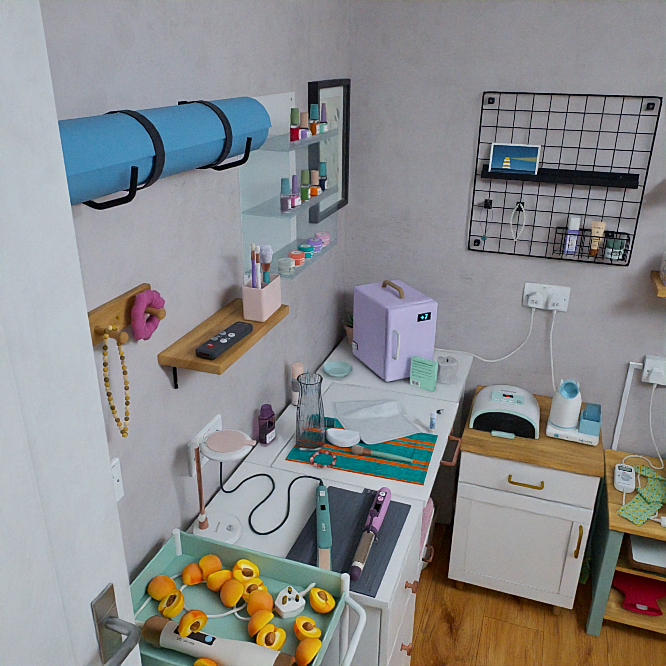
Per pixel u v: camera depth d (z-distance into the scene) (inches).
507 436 79.15
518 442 78.57
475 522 82.21
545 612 86.26
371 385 81.64
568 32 72.84
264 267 56.62
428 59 78.74
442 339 92.16
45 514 30.46
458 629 83.56
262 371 69.82
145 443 49.92
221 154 45.90
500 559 83.10
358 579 51.46
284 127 65.91
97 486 33.62
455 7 75.63
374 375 84.16
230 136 45.38
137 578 48.14
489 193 81.69
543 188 79.99
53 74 35.82
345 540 55.53
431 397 78.99
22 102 25.52
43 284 28.00
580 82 74.32
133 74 42.34
